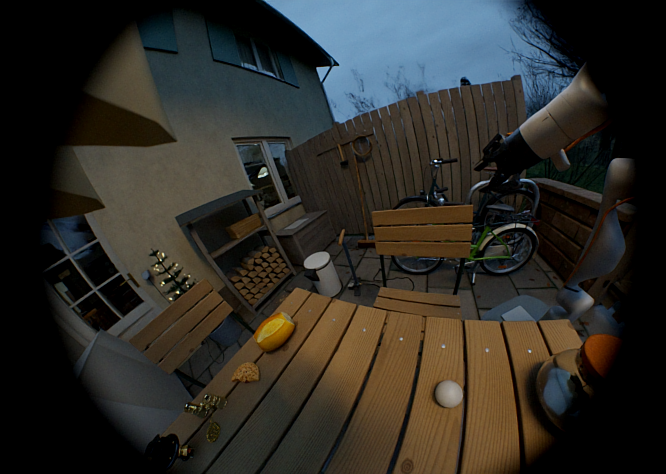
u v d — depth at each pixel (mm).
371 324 296
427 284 1099
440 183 1378
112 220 441
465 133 979
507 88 522
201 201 1182
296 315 377
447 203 679
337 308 369
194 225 1124
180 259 983
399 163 1496
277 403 161
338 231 2507
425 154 1302
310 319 354
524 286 617
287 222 2300
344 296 1286
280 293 1560
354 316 330
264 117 1770
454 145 1100
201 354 843
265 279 1477
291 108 2234
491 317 437
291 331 302
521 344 115
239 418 126
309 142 1859
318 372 217
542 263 642
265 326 287
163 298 782
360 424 119
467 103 811
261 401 168
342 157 1715
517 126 676
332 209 2318
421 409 115
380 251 666
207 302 470
